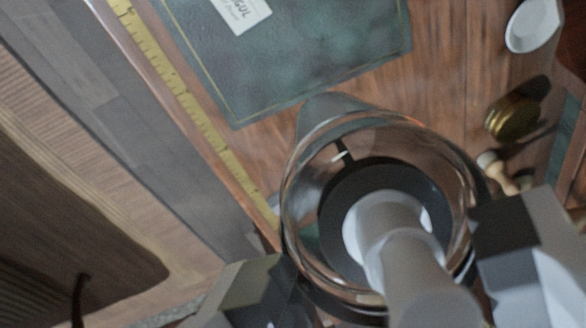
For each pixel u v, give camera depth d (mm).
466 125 602
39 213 1698
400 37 452
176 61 396
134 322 2604
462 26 466
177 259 2228
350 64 459
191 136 467
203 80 419
